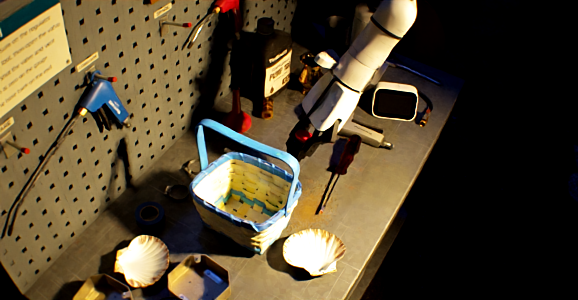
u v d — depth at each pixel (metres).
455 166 2.423
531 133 2.640
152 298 0.920
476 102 2.787
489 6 3.663
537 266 2.026
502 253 2.073
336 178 1.143
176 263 0.980
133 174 1.104
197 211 1.073
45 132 0.804
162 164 1.159
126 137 1.028
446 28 1.676
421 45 1.634
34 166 0.809
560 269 2.014
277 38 1.211
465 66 3.031
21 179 0.789
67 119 0.844
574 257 2.061
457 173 2.391
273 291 0.953
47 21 0.703
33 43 0.697
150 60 0.994
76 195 0.948
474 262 2.037
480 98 2.817
